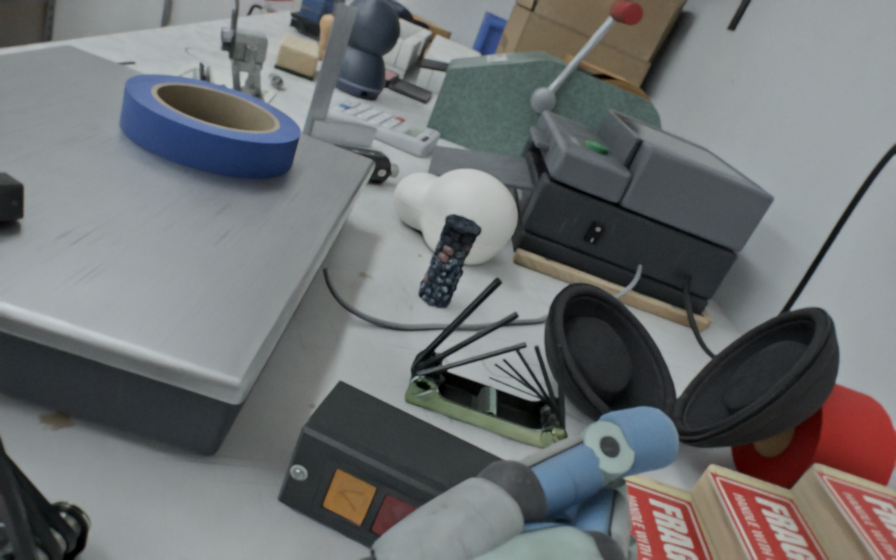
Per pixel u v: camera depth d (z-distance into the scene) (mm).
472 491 138
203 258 294
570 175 575
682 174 571
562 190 581
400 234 558
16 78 395
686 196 580
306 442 244
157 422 248
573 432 388
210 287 276
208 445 253
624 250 606
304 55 919
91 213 292
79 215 287
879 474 368
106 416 248
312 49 952
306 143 497
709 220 590
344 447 242
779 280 636
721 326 668
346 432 249
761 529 294
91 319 230
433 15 2300
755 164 758
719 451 435
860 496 312
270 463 278
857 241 550
